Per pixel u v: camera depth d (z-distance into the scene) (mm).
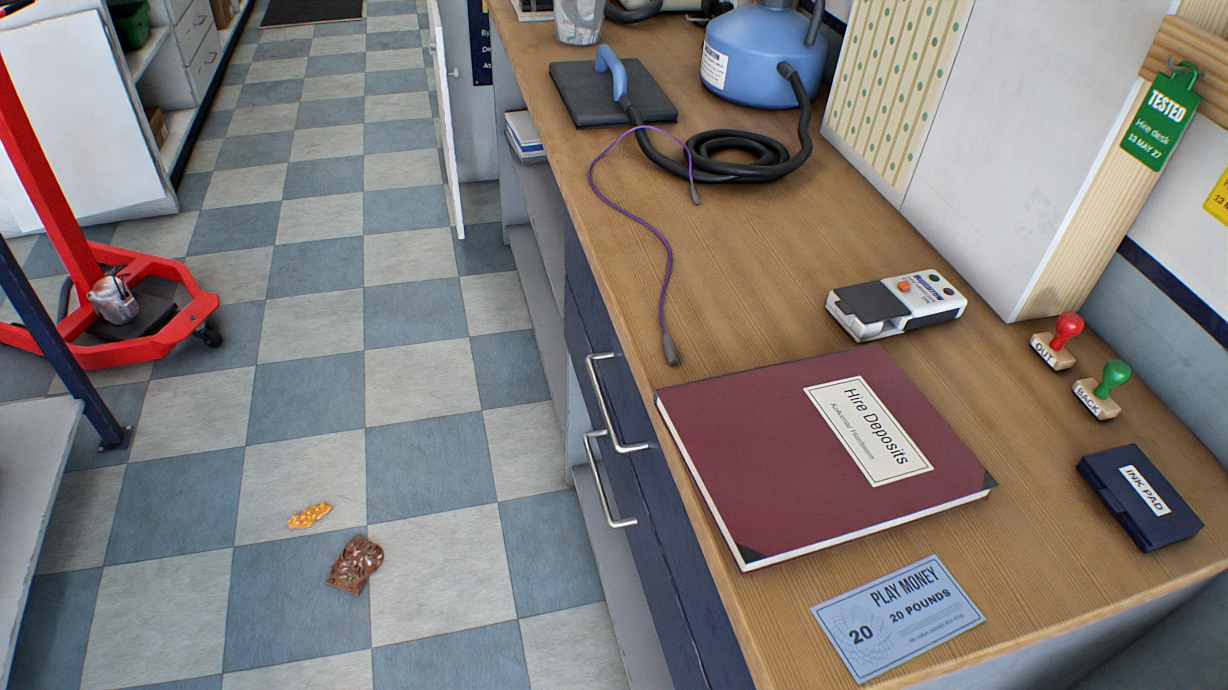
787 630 545
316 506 1583
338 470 1667
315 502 1598
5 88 1469
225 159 2715
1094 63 651
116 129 2096
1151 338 763
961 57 833
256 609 1402
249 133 2880
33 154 1597
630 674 1275
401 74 3370
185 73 2686
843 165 1106
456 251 2328
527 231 2290
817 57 1188
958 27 827
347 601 1430
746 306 834
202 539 1508
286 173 2648
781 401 694
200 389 1828
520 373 1933
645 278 864
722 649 644
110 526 1511
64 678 1254
